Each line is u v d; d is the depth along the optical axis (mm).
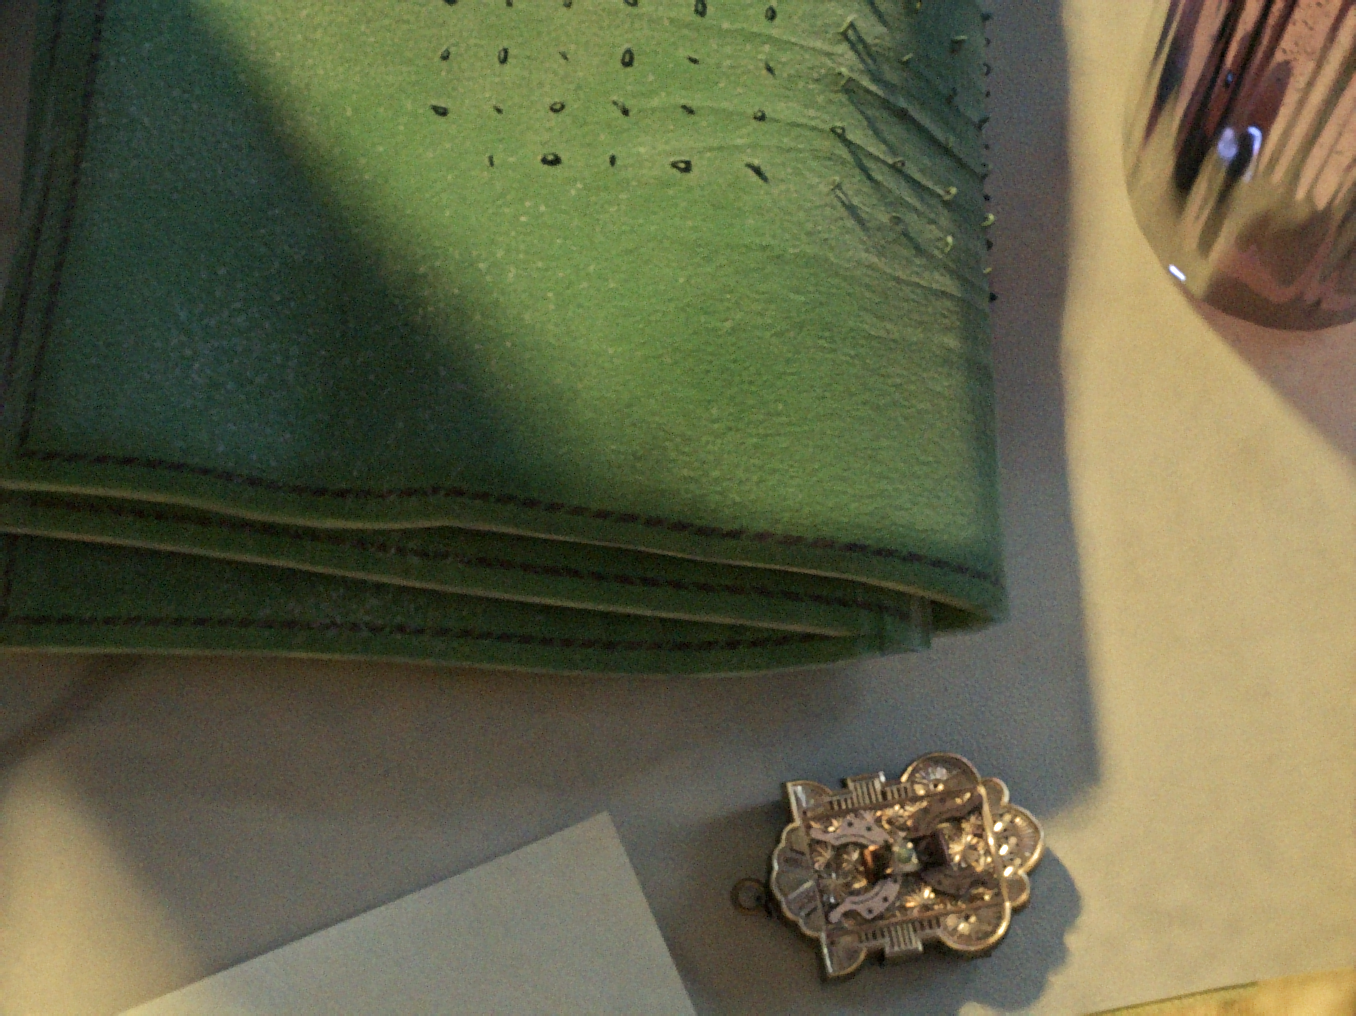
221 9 375
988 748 371
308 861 363
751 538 352
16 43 400
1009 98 403
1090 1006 360
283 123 372
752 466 353
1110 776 370
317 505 355
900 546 354
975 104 386
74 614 362
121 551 365
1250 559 381
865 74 370
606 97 366
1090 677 375
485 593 360
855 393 357
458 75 370
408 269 362
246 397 359
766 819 367
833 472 354
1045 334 391
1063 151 400
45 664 370
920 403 362
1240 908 365
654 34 368
